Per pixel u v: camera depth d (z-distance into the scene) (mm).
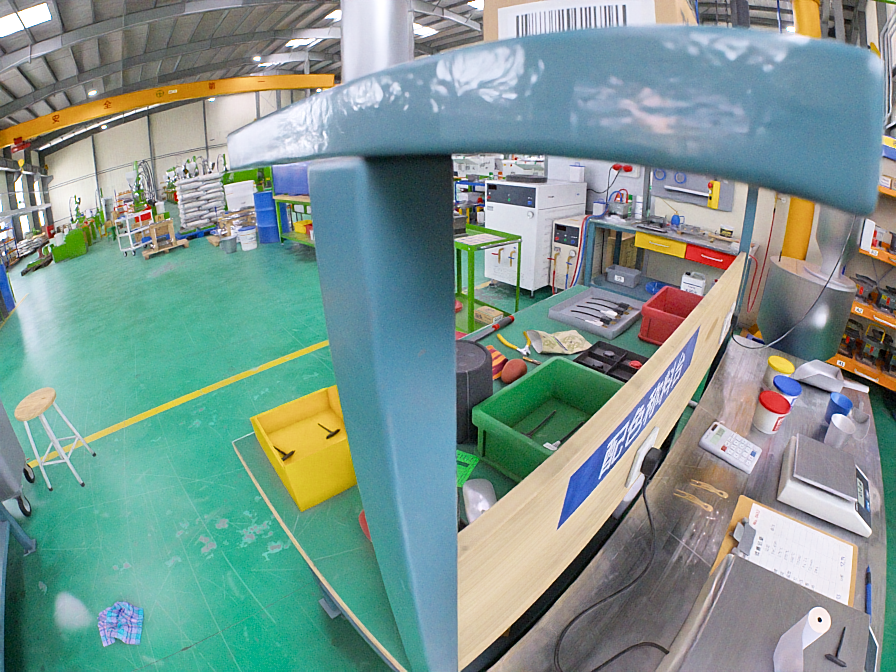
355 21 103
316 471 660
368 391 152
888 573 805
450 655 311
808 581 413
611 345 1165
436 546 211
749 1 7775
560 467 344
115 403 2185
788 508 571
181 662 847
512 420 864
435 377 163
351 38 106
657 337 1203
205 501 1552
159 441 1892
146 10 6929
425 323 150
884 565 362
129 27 6832
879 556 385
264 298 3912
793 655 225
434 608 242
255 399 2310
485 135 75
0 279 4010
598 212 3589
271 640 1012
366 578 549
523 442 671
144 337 3142
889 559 859
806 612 294
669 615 447
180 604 1059
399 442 161
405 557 195
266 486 716
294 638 1034
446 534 214
